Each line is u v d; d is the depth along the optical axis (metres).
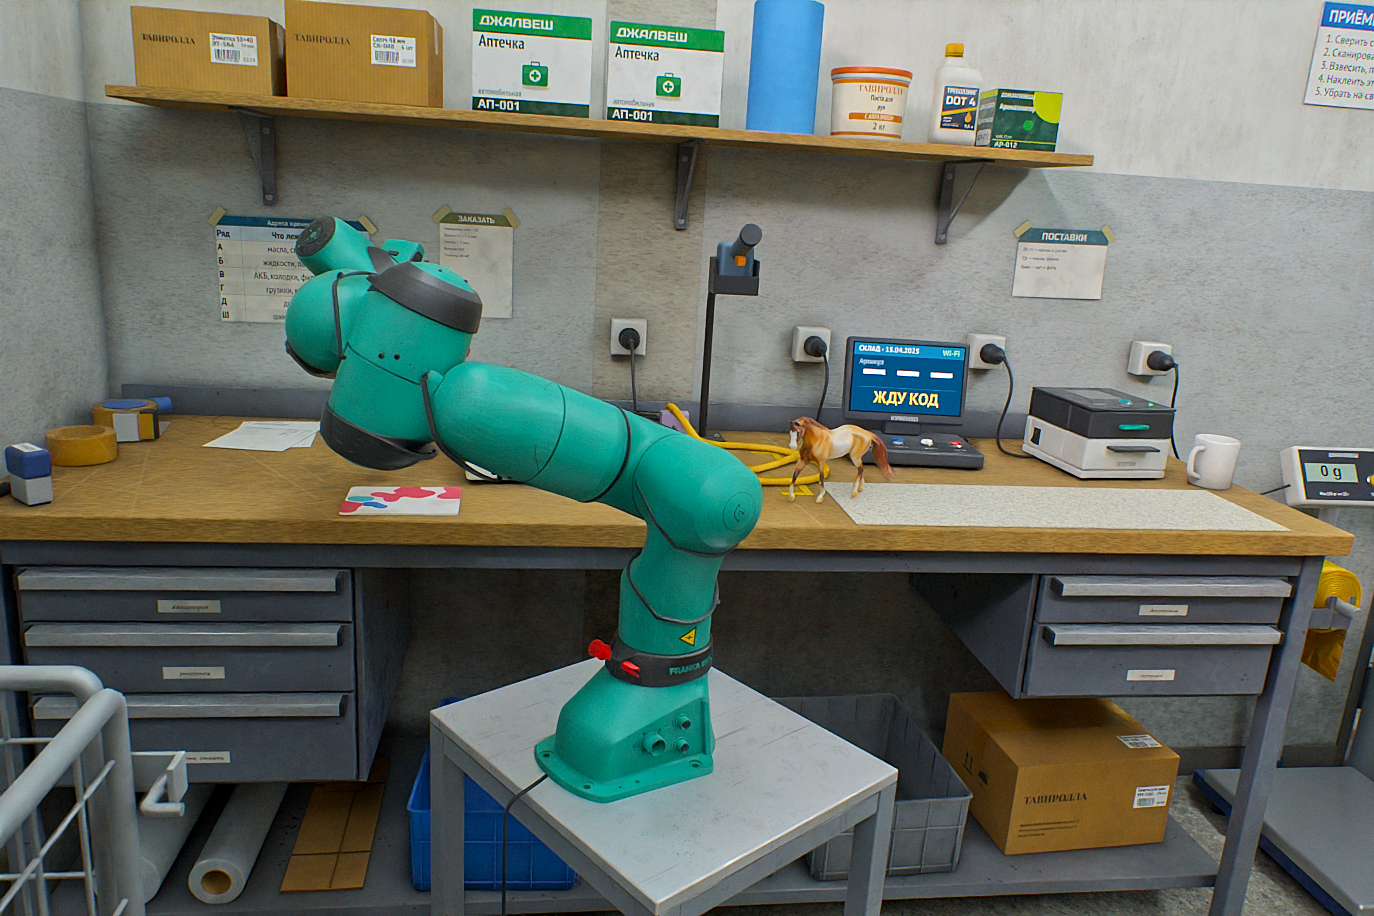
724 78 2.030
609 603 2.293
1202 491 1.930
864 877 1.216
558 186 2.043
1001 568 1.683
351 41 1.720
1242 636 1.742
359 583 1.561
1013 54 2.092
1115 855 2.011
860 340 2.056
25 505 1.457
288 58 1.718
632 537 1.547
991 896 2.109
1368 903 2.010
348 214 2.004
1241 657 1.789
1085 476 1.957
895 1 2.034
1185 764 2.612
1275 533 1.699
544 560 1.574
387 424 0.974
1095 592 1.681
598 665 1.411
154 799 0.622
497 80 1.767
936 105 1.894
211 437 1.885
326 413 0.988
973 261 2.196
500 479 1.036
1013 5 2.067
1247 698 2.592
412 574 2.215
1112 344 2.289
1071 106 2.136
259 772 1.602
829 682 2.421
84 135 1.889
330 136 1.963
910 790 2.148
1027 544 1.639
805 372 2.212
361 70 1.733
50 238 1.770
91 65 1.878
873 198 2.132
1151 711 2.564
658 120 1.827
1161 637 1.721
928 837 1.892
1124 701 2.545
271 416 2.064
